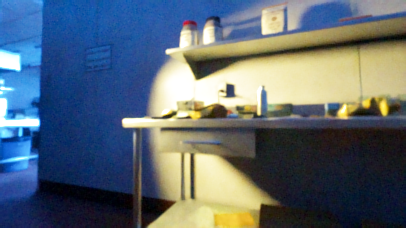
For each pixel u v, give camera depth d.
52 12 2.509
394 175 1.198
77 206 1.990
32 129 6.412
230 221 1.277
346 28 1.103
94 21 2.220
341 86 1.320
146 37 1.940
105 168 2.060
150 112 1.882
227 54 1.528
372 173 1.238
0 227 1.618
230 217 1.328
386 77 1.234
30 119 3.464
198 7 1.743
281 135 1.444
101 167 2.081
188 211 1.427
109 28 2.130
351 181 1.276
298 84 1.418
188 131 0.959
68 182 2.258
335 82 1.334
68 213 1.844
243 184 1.529
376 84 1.251
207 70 1.684
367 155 1.252
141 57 1.952
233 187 1.557
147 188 1.855
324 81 1.358
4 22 3.811
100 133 2.109
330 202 1.313
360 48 1.291
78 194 2.184
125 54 2.030
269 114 1.299
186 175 1.712
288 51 1.452
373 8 1.275
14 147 3.351
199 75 1.710
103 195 2.050
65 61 2.373
